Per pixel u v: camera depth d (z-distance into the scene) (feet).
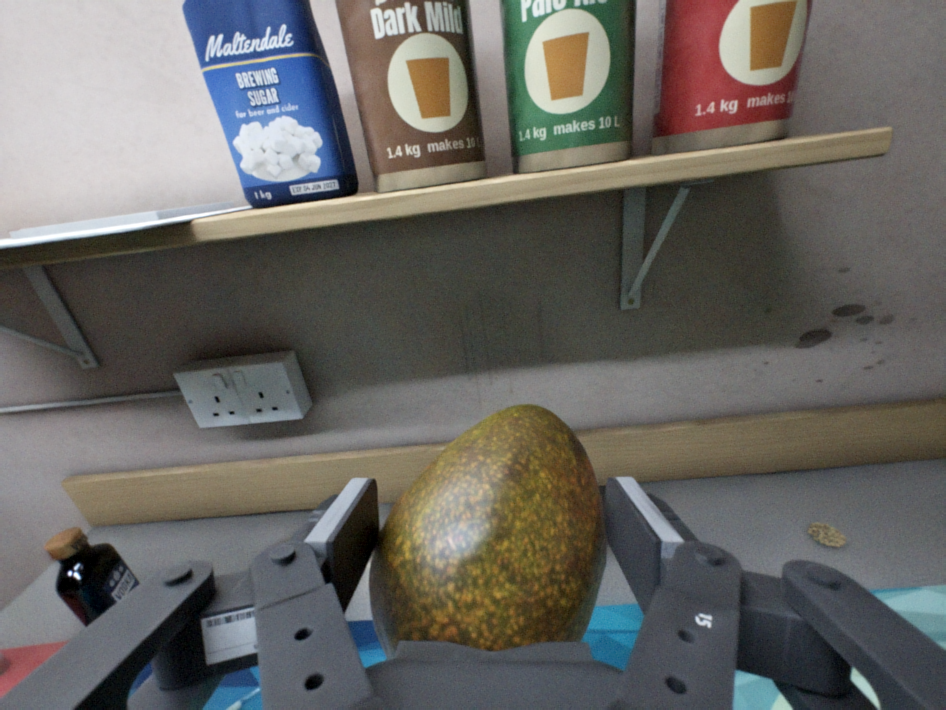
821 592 0.242
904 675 0.188
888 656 0.198
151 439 2.001
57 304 1.687
